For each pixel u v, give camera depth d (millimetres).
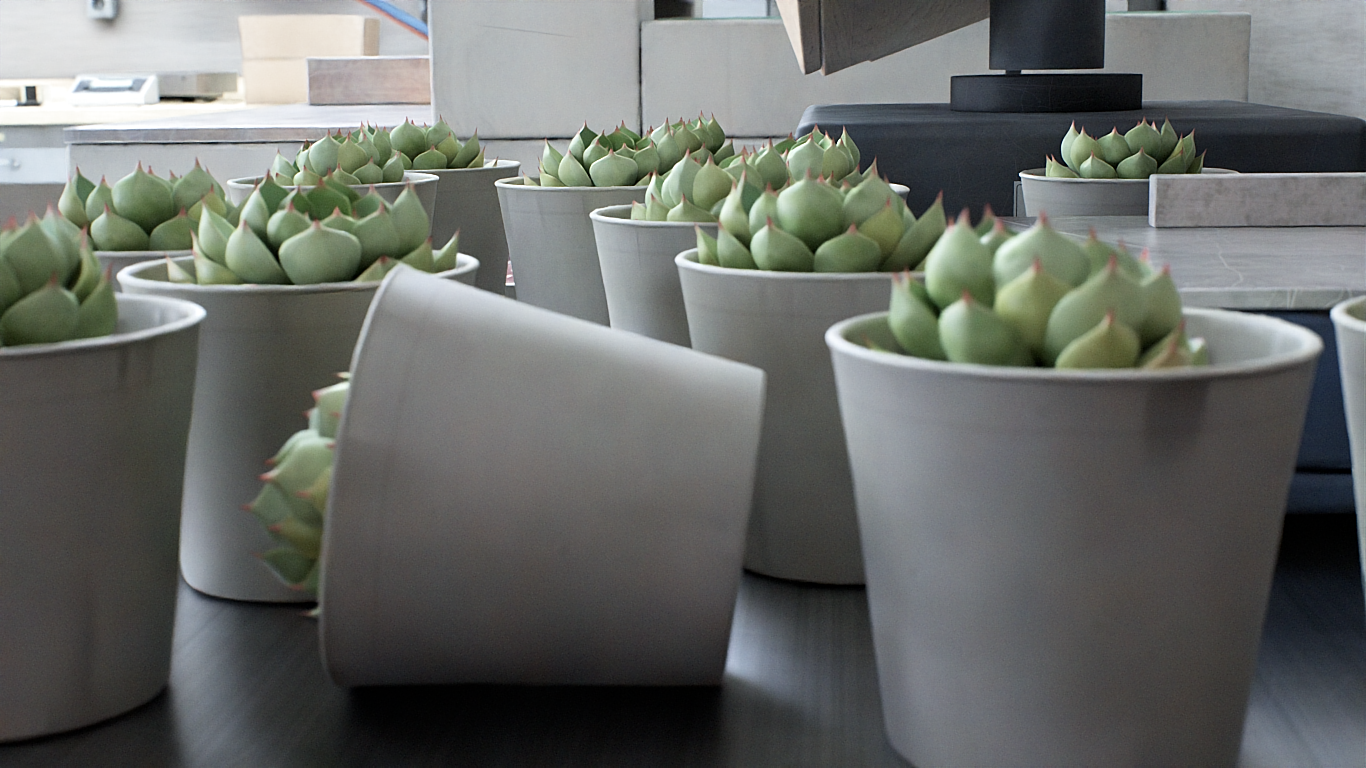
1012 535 328
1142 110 975
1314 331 504
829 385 465
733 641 438
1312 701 393
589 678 391
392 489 364
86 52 5469
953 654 341
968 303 340
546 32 1437
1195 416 319
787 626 449
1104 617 329
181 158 1474
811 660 424
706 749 371
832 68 1149
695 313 487
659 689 406
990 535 330
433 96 1452
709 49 1430
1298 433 342
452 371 373
